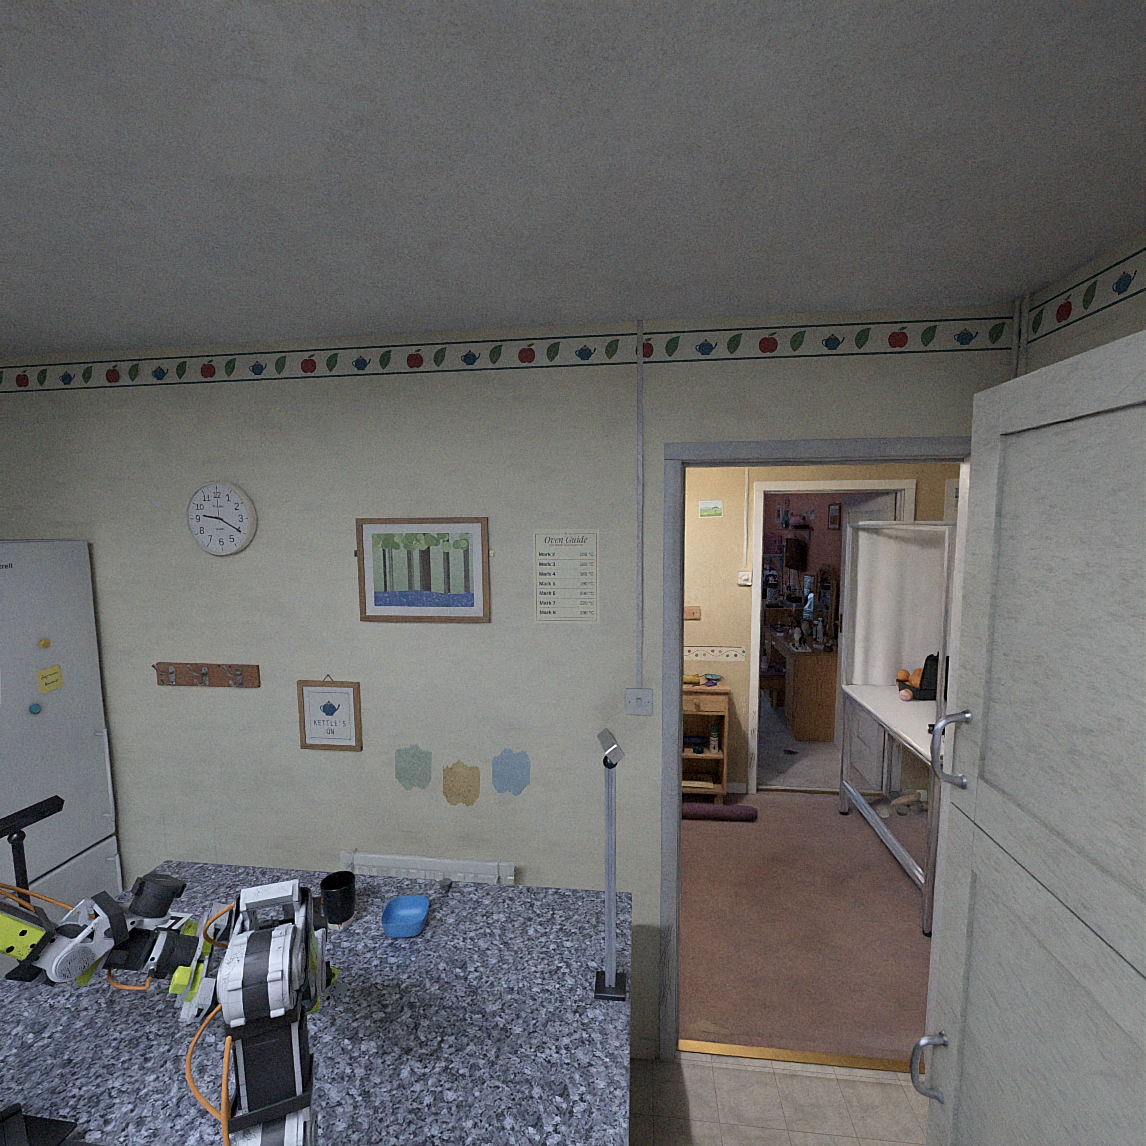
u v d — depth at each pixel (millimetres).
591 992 1119
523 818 1918
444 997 1110
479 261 1312
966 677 804
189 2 644
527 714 1880
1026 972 683
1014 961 706
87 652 1976
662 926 1881
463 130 869
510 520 1823
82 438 1980
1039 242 1232
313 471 1888
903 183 1014
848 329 1645
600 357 1738
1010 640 720
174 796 2077
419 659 1907
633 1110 1766
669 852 1853
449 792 1941
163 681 1965
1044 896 643
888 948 2426
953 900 832
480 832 1942
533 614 1844
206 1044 1008
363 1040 1017
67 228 1136
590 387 1751
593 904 1378
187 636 2005
